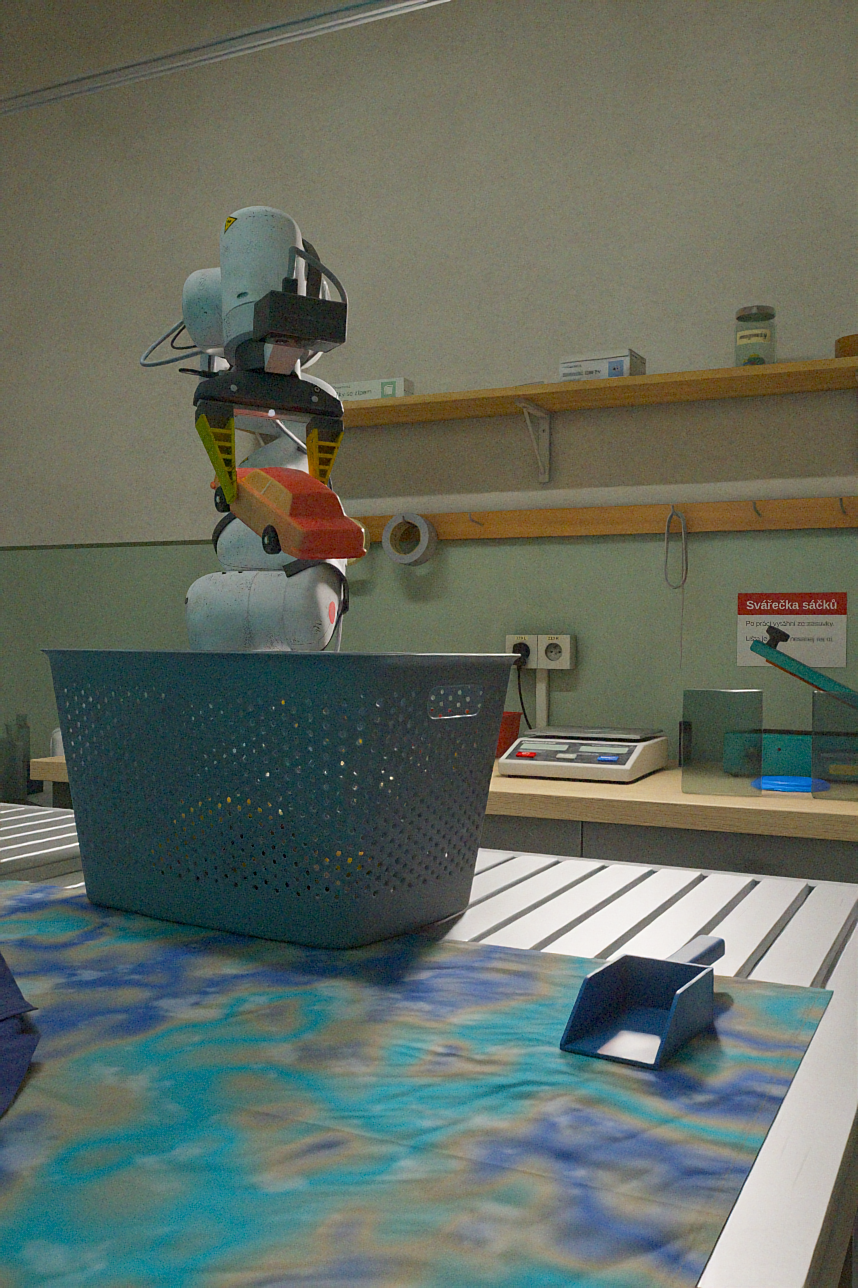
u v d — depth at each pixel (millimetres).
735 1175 515
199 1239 457
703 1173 517
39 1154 530
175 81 2938
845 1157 539
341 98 2740
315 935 876
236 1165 521
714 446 2382
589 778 1995
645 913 1011
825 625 2292
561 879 1152
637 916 1000
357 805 859
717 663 2382
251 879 899
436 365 2641
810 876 1715
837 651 2283
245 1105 588
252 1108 584
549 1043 681
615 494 2469
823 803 1766
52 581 3111
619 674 2467
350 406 2507
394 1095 602
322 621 1309
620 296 2463
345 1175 512
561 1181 508
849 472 2274
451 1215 477
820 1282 453
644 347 2442
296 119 2791
